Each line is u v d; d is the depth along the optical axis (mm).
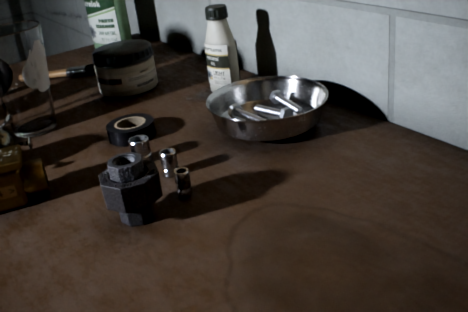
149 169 478
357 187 504
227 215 486
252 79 700
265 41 796
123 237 472
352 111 668
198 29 963
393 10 568
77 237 480
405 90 594
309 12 687
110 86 803
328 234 442
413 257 403
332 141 598
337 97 700
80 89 878
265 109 645
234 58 747
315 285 388
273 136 587
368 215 460
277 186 522
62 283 422
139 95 814
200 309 379
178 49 1037
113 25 1031
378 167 534
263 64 822
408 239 423
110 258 446
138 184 456
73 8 1596
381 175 519
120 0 1018
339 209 474
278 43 770
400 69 589
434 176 506
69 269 438
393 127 614
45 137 705
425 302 359
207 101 644
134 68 793
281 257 422
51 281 426
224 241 450
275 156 580
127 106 776
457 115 544
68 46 1800
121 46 821
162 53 1023
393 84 606
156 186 474
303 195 502
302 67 741
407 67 580
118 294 403
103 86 812
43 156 650
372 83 635
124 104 786
